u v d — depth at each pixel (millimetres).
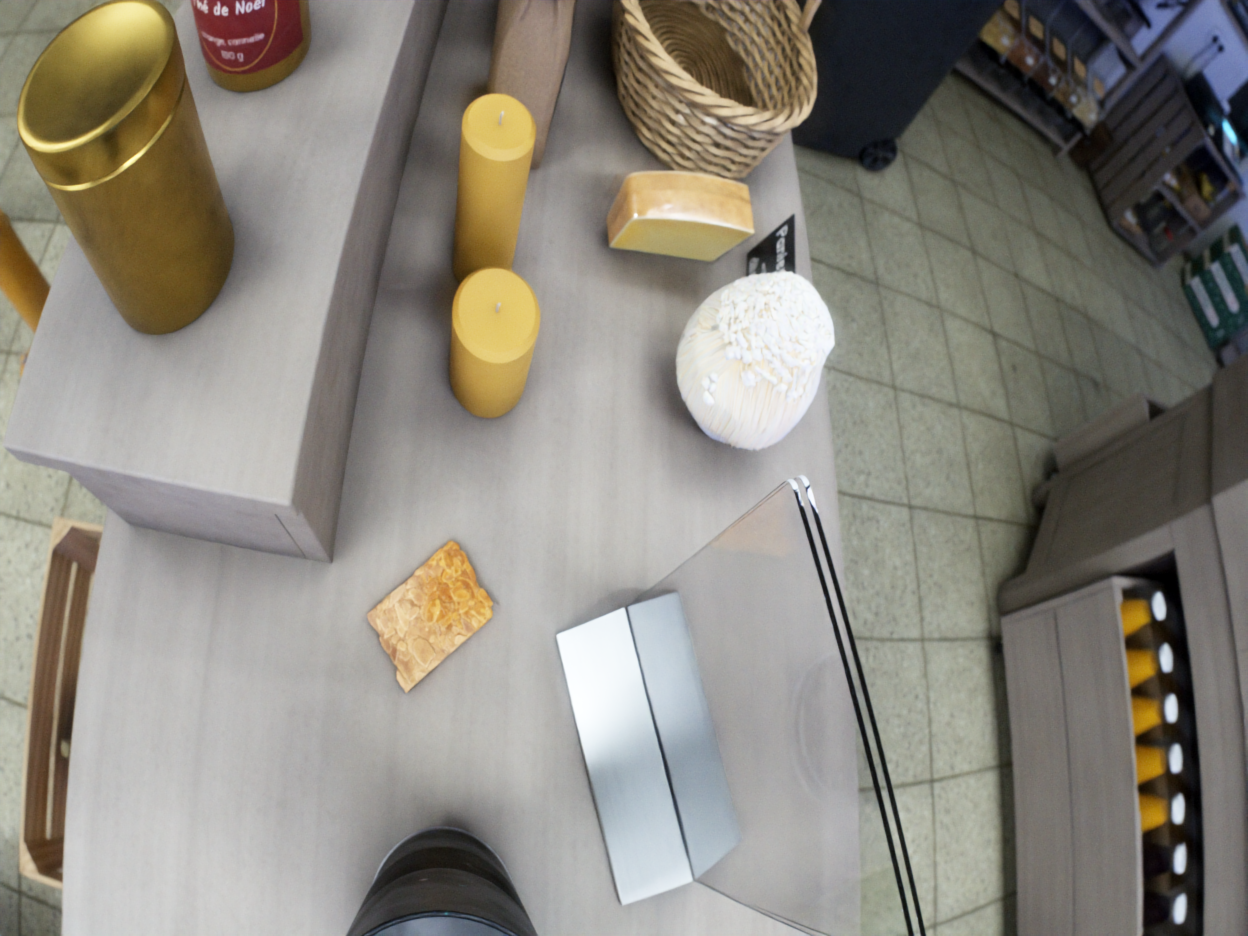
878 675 1353
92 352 226
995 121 2513
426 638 370
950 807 1308
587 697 386
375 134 316
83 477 256
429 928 318
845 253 1757
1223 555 880
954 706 1398
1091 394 2083
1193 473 1038
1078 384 2061
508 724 375
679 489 463
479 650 383
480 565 400
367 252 377
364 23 334
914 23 1405
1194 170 2588
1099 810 1031
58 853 583
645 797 368
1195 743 1074
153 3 170
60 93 148
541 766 373
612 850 364
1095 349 2211
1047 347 2042
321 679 345
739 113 476
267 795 313
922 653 1413
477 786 357
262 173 282
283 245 275
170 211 199
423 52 461
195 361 244
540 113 458
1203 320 3015
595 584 421
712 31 658
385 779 340
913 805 1279
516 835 355
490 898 204
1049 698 1235
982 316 1926
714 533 462
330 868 313
